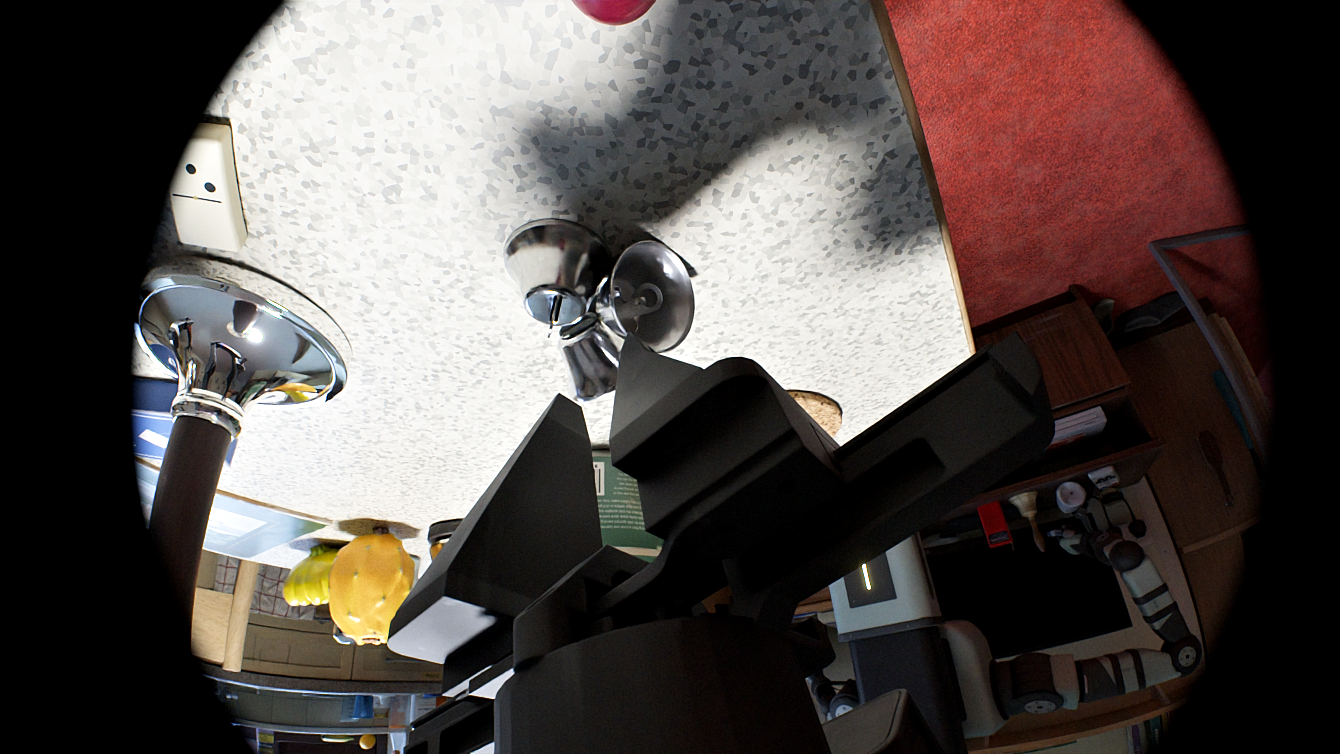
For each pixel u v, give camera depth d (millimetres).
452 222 162
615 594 87
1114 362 1266
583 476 151
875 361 268
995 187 1085
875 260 200
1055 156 1015
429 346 217
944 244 197
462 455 315
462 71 120
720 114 140
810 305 221
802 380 278
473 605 100
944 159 1012
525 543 120
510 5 109
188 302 156
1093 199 1130
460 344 218
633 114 138
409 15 106
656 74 128
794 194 168
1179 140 966
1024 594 1351
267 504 357
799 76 132
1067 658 886
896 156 158
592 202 162
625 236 176
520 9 110
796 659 86
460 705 116
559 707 67
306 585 415
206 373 166
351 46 109
